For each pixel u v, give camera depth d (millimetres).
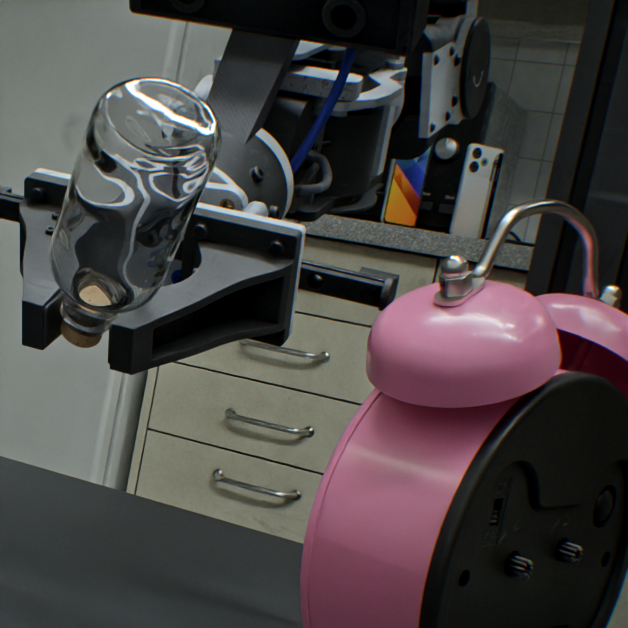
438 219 2353
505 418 341
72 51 2444
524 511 358
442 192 2347
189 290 435
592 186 614
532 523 363
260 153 510
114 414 2490
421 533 338
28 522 563
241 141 509
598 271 615
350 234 2257
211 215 458
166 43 2349
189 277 441
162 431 2502
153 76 2365
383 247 2371
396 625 345
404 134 672
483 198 2287
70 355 2486
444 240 2179
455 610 345
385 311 358
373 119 620
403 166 2289
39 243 462
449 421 349
